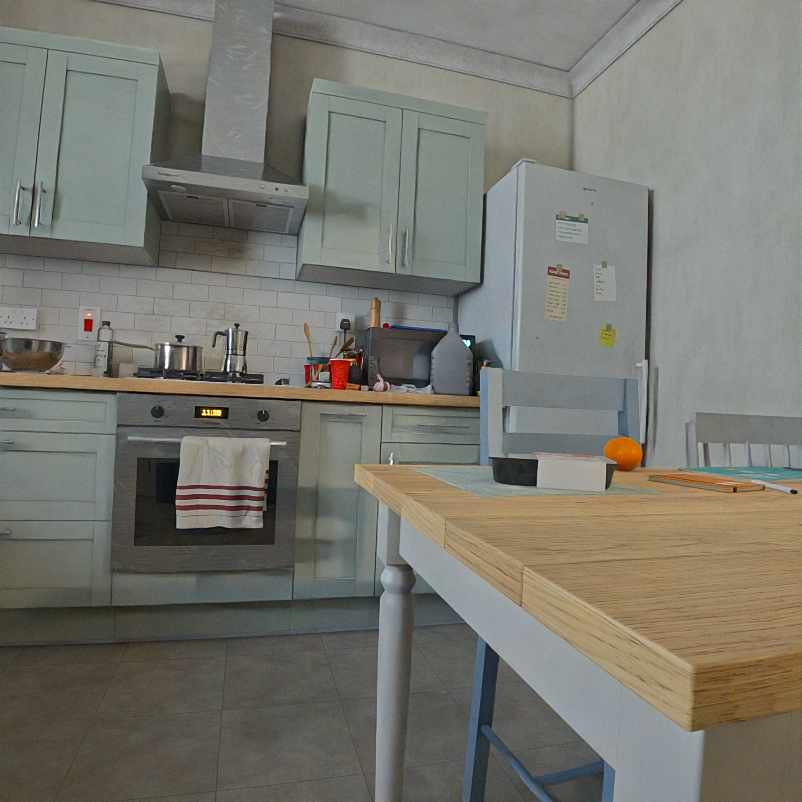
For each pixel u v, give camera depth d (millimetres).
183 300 2365
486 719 1101
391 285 2525
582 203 2170
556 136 2885
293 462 1886
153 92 2036
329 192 2227
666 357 2179
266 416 1841
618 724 370
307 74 2526
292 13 2444
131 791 1116
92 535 1748
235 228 2419
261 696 1540
